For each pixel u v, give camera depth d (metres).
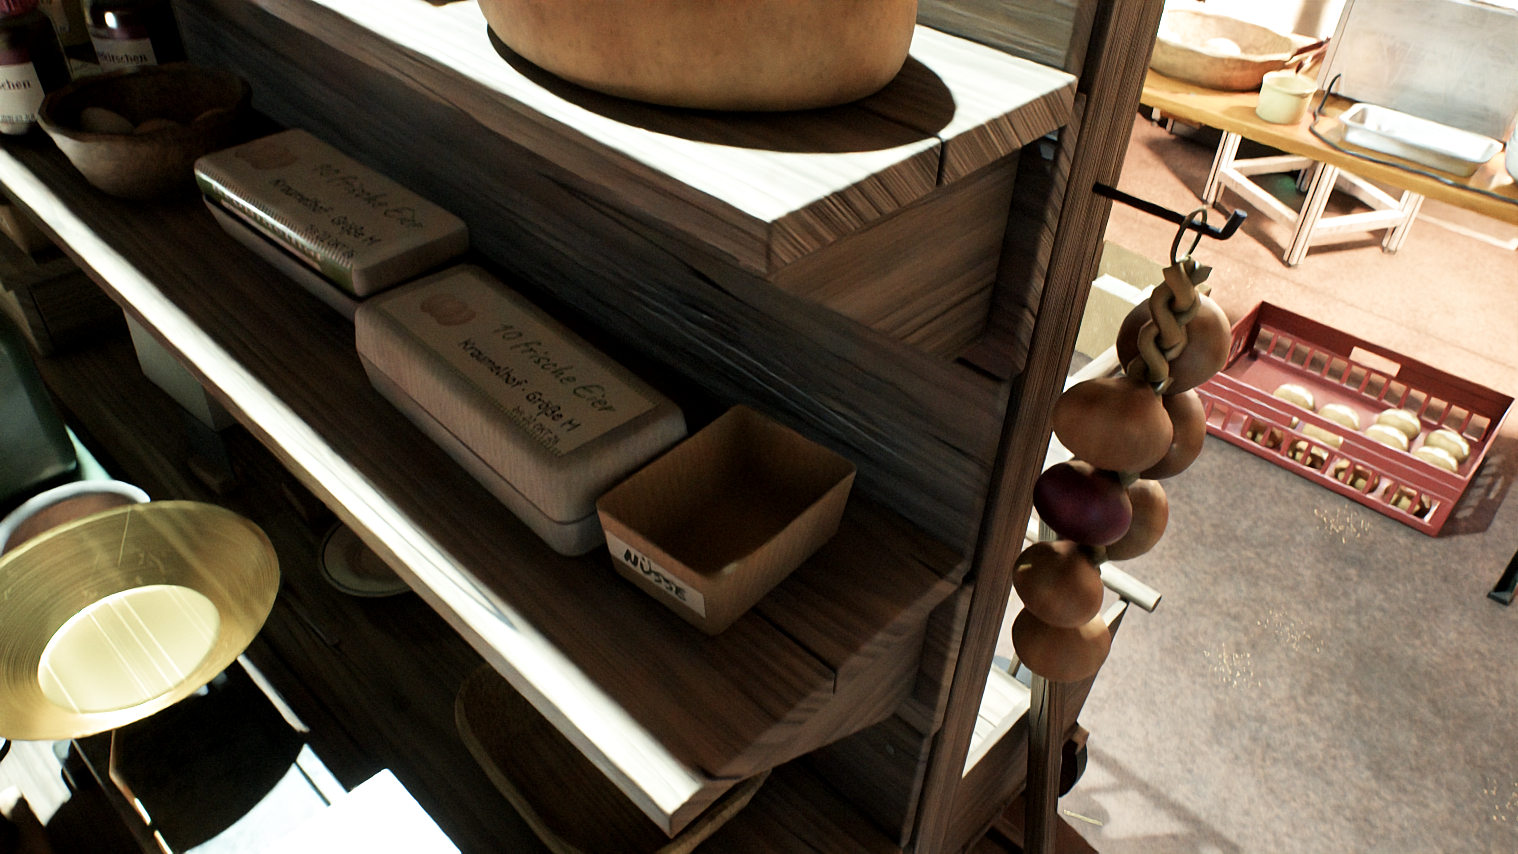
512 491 0.649
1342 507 2.418
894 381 0.647
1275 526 2.362
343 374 0.788
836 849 0.868
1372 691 2.019
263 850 0.740
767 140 0.411
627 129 0.414
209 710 0.826
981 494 0.645
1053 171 0.508
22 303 1.295
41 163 1.032
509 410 0.647
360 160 1.031
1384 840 1.780
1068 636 0.683
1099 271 2.985
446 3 0.521
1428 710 1.989
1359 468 2.434
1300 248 3.197
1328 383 2.753
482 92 0.452
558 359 0.690
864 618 0.623
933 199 0.475
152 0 1.082
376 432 0.738
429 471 0.709
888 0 0.410
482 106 0.457
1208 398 2.558
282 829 0.752
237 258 0.909
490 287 0.754
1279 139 2.097
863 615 0.625
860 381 0.668
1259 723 1.954
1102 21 0.478
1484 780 1.876
